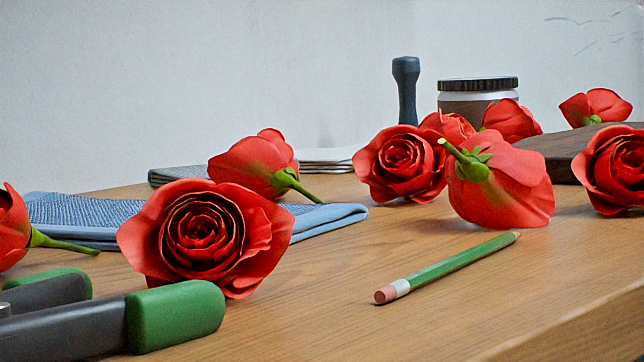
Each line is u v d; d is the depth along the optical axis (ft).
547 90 5.512
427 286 1.756
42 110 3.148
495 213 2.231
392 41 4.466
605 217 2.342
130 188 3.297
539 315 1.536
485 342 1.412
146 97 3.452
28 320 1.335
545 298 1.635
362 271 1.900
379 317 1.570
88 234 2.253
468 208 2.243
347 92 4.247
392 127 2.745
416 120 3.918
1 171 3.049
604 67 6.013
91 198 2.819
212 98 3.678
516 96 4.170
